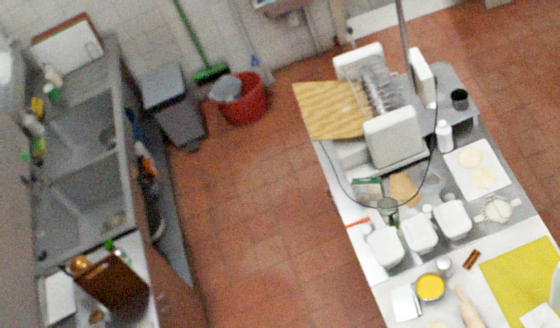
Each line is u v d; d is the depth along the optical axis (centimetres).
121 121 302.9
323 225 376.9
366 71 283.5
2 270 124.2
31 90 313.8
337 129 265.5
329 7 418.4
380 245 261.4
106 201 313.5
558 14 470.5
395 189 284.0
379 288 261.8
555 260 270.1
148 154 373.9
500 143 409.0
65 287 255.9
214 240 370.1
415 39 454.0
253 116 411.0
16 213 139.9
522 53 448.8
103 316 247.7
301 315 348.8
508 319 256.9
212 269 360.6
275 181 391.6
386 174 289.0
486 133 301.6
